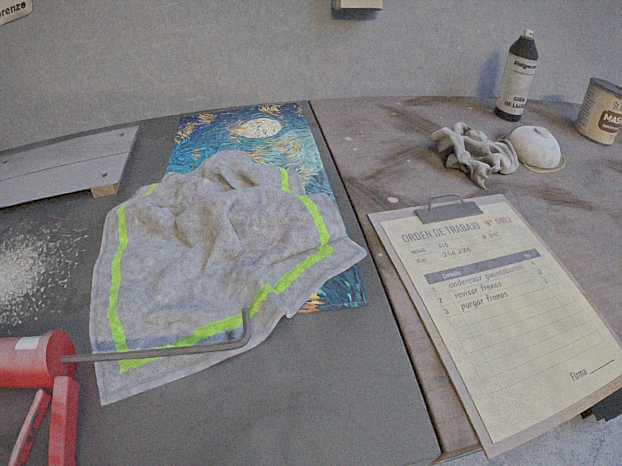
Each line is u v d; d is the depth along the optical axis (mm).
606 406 926
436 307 375
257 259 423
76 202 528
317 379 326
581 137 697
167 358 335
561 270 406
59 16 547
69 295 393
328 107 747
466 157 566
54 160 587
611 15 675
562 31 714
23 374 269
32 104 655
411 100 783
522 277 401
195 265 414
